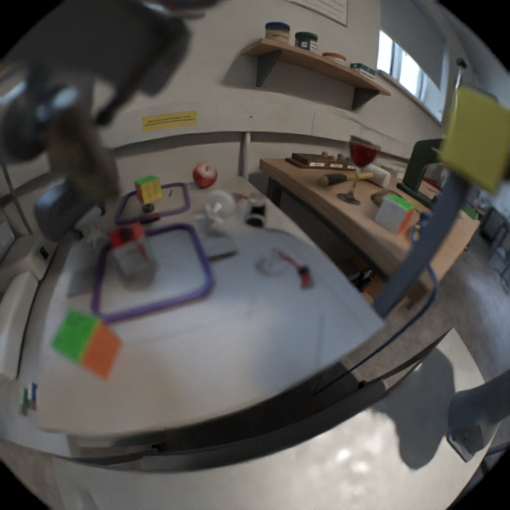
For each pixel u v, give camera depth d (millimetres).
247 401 164
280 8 260
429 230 162
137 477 142
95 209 309
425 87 747
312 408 741
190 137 527
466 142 77
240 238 360
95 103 319
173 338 210
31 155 95
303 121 572
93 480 103
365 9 231
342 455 194
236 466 190
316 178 484
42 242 351
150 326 218
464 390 201
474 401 141
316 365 195
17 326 201
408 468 133
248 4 237
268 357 202
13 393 122
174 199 472
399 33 332
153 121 412
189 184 551
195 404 157
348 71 380
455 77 487
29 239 330
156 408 147
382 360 905
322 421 538
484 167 69
